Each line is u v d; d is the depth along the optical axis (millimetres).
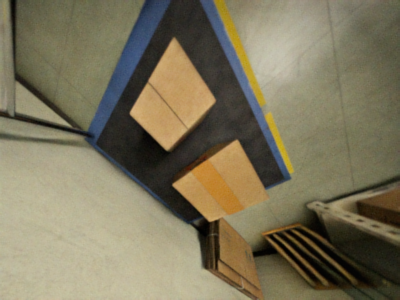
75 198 308
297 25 320
